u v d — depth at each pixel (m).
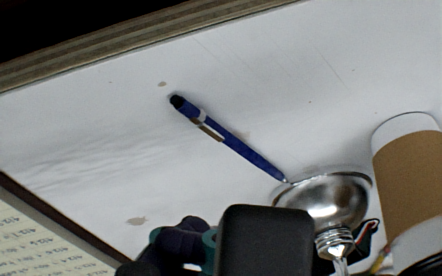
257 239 0.110
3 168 0.328
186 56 0.272
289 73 0.297
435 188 0.313
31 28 1.067
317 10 0.259
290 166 0.385
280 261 0.109
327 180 0.391
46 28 1.075
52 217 0.387
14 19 1.038
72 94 0.281
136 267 0.216
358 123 0.352
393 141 0.341
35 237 0.388
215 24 0.261
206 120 0.309
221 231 0.113
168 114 0.310
